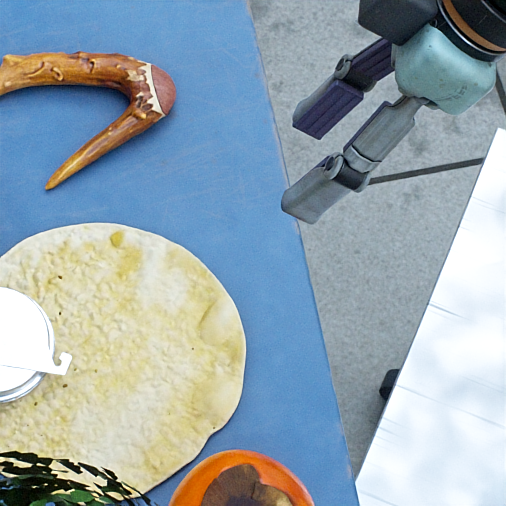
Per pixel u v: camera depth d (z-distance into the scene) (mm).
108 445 744
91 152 806
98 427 748
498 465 885
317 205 569
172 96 818
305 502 663
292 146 1666
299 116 603
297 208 573
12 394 746
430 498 875
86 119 828
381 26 506
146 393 756
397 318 1577
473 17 485
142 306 777
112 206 805
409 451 888
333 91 585
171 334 771
